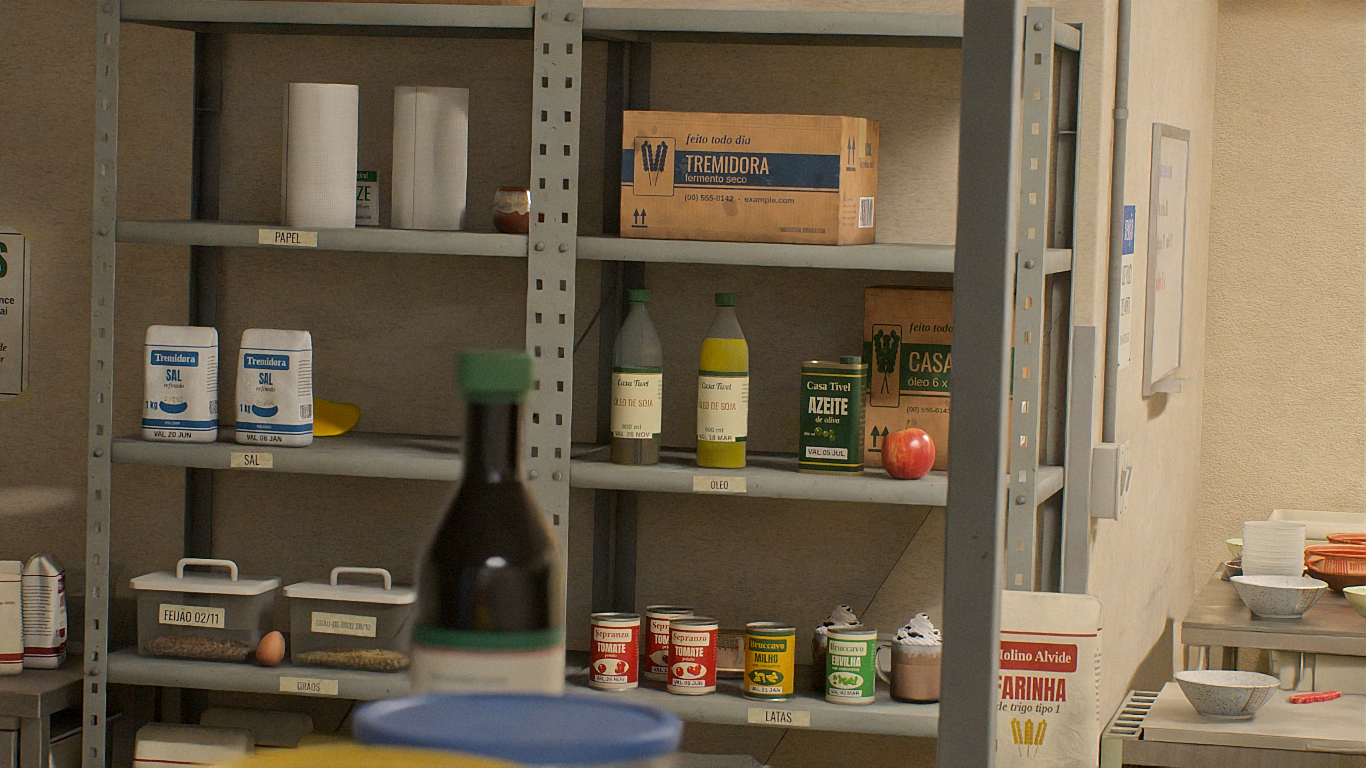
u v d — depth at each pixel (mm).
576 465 4987
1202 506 7688
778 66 5342
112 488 5638
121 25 5590
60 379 5648
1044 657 4598
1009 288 2794
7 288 5658
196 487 5581
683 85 5379
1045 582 5269
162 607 5196
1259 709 5756
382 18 5010
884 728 4896
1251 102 7614
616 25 4930
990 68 2770
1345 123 7569
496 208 5115
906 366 5082
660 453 5250
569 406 4973
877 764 5367
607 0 5400
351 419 5396
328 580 5283
